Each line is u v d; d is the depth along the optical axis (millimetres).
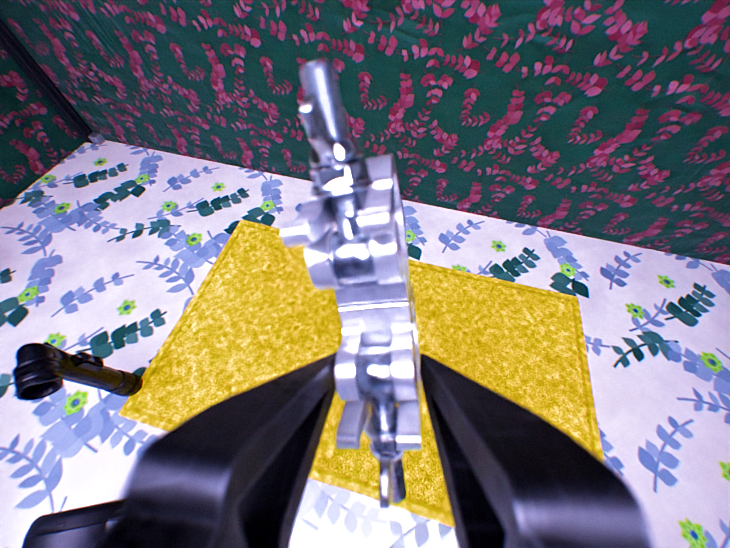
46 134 579
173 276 472
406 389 105
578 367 405
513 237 531
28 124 550
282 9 366
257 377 389
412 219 548
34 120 557
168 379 385
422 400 378
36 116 559
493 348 416
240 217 542
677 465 349
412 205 568
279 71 430
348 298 122
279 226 533
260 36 398
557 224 529
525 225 547
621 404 384
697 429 370
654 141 381
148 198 563
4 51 499
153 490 52
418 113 429
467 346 417
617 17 298
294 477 85
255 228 524
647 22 295
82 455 342
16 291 452
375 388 110
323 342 416
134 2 403
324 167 85
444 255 506
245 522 77
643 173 418
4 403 369
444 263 497
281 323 430
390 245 89
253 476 60
